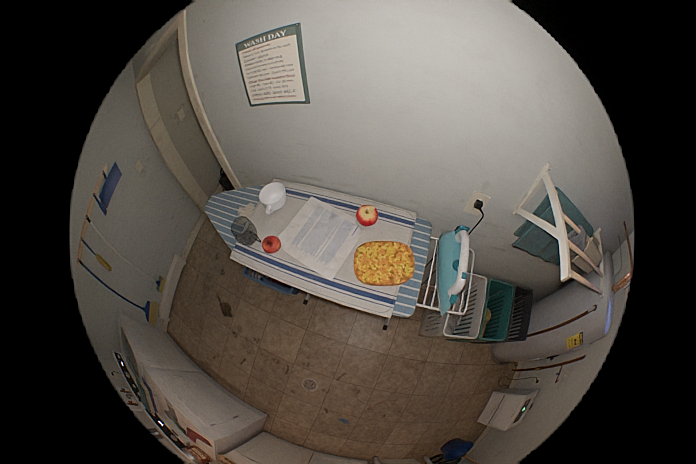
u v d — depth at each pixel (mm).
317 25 253
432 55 275
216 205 848
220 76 408
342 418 1069
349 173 746
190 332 1329
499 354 1116
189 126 1200
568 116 132
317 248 740
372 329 1428
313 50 337
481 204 599
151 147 821
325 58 360
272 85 453
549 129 241
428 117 445
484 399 989
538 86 156
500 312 998
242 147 766
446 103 385
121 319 446
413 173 644
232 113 587
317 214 802
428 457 640
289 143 688
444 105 393
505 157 428
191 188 1505
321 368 1291
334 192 847
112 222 509
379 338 1395
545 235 460
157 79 367
